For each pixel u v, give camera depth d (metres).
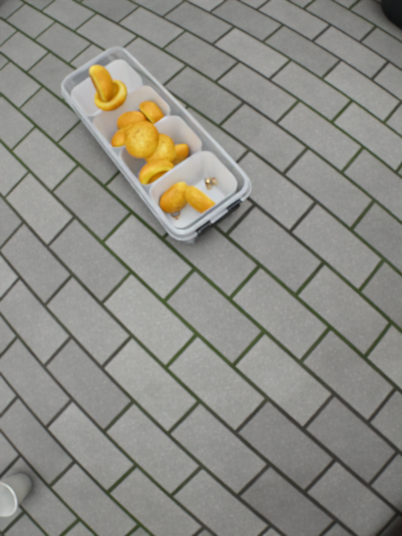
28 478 0.645
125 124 0.685
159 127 0.666
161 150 0.644
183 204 0.690
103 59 0.699
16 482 0.602
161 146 0.644
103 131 0.717
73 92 0.698
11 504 0.598
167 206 0.673
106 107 0.641
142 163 0.735
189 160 0.634
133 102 0.705
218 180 0.695
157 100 0.690
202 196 0.631
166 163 0.624
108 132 0.735
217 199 0.724
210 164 0.672
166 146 0.646
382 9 0.805
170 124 0.678
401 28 0.787
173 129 0.696
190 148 0.714
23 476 0.638
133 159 0.702
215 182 0.695
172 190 0.659
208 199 0.636
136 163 0.721
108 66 0.701
